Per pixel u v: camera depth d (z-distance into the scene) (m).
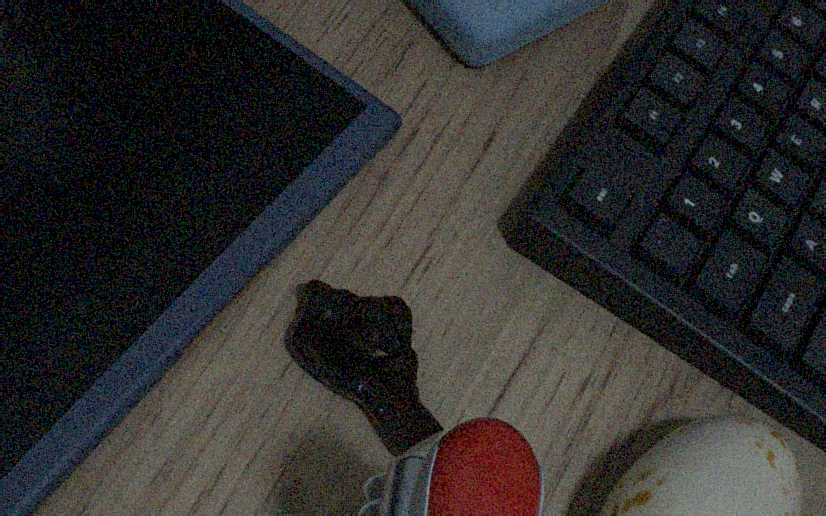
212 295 0.379
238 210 0.394
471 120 0.437
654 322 0.402
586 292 0.410
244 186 0.398
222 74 0.417
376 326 0.379
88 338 0.366
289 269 0.398
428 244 0.411
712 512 0.337
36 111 0.398
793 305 0.400
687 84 0.430
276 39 0.427
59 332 0.365
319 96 0.419
